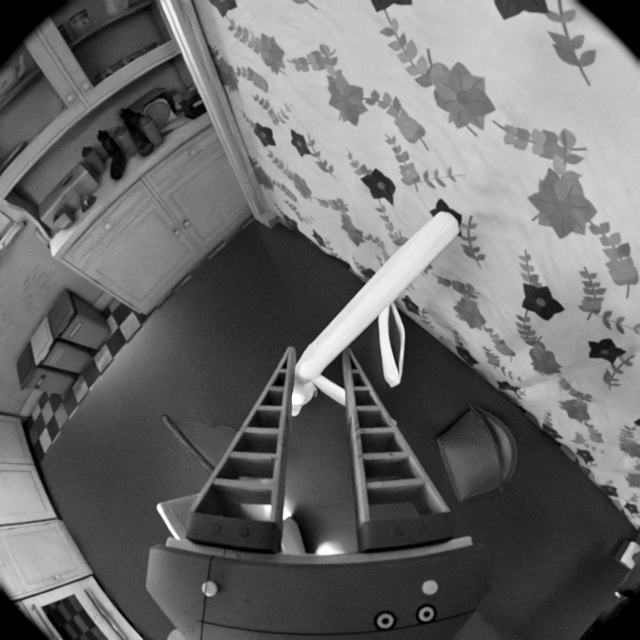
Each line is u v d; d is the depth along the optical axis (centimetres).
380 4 16.5
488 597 41.4
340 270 76.8
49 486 61.6
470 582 6.8
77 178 92.8
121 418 68.4
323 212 62.6
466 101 21.0
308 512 56.1
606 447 38.6
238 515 56.9
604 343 26.5
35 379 130.0
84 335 152.9
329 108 35.4
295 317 73.3
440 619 5.8
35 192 92.0
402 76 23.5
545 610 35.1
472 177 28.0
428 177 34.2
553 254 26.8
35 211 95.0
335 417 63.4
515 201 26.7
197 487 60.1
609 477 41.6
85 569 102.5
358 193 47.7
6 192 65.0
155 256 148.5
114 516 57.6
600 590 31.8
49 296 136.8
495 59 14.8
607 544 37.9
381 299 17.8
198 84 41.9
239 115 52.0
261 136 53.8
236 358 71.1
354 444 13.6
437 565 7.6
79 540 54.3
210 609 6.1
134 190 111.4
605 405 33.4
